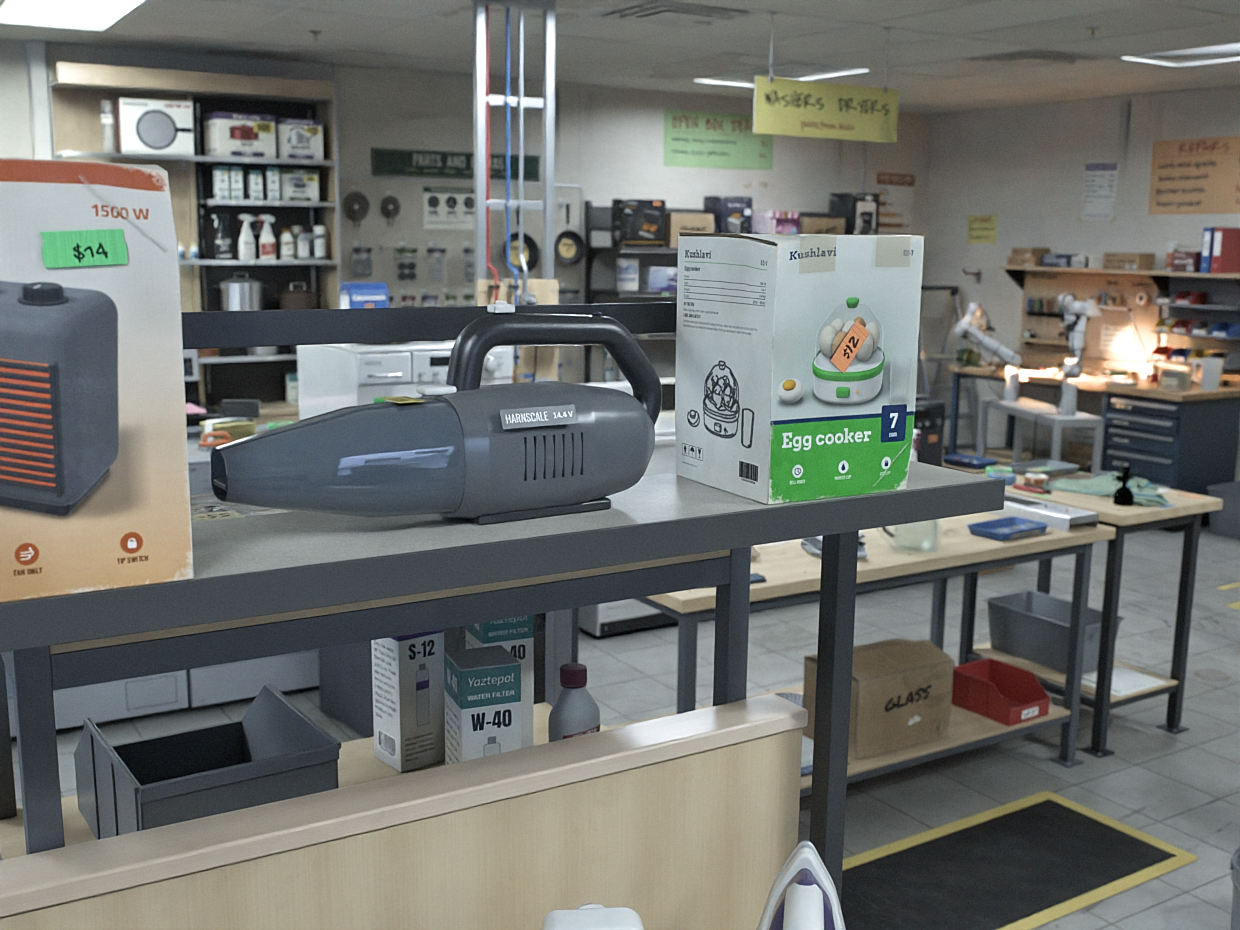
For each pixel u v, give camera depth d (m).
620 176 9.086
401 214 8.249
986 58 7.184
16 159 0.776
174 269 0.836
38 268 0.794
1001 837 3.944
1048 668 4.926
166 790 1.279
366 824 1.220
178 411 0.852
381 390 5.110
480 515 1.044
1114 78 8.033
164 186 0.827
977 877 3.693
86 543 0.833
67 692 4.647
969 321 9.041
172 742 1.606
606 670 5.450
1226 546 7.819
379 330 1.127
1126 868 3.752
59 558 0.826
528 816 1.323
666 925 1.445
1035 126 9.650
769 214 9.304
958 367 9.525
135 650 1.155
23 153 7.059
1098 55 7.070
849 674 1.475
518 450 1.034
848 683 1.476
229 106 7.531
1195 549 4.716
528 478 1.044
